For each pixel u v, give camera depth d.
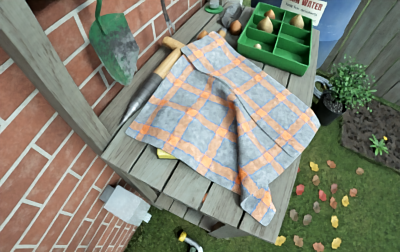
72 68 0.340
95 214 0.607
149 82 0.455
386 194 1.143
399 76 1.321
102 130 0.382
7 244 0.313
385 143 1.375
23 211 0.330
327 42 0.926
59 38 0.287
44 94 0.274
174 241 1.048
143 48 0.522
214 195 0.358
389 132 1.423
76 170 0.455
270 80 0.487
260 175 0.355
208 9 0.680
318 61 1.073
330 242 1.012
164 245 1.035
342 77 1.093
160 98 0.463
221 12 0.680
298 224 1.082
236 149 0.400
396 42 1.162
